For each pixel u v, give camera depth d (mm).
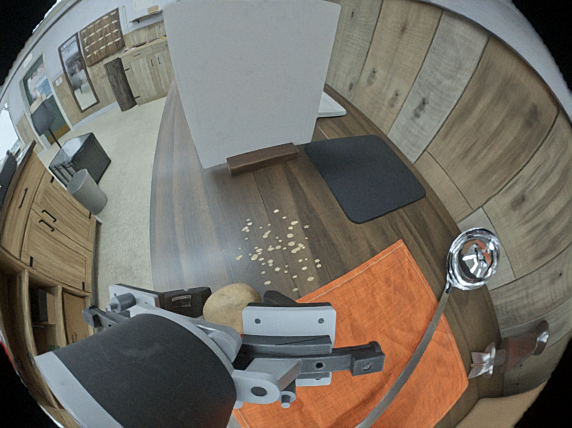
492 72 93
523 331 83
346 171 260
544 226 77
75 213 752
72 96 1334
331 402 118
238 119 197
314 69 175
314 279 183
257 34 121
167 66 1738
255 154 244
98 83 1541
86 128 1788
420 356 129
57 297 434
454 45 124
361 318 163
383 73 280
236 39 119
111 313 70
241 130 211
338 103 387
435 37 143
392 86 277
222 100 168
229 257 187
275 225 210
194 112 164
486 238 162
